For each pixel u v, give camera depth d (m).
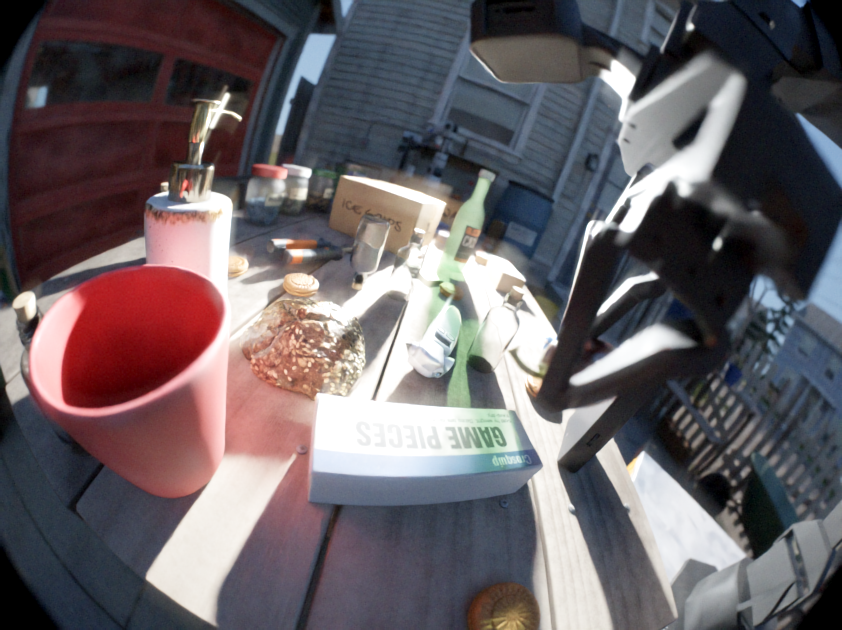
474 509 0.157
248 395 0.172
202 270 0.147
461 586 0.105
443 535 0.134
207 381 0.081
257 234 0.427
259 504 0.112
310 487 0.117
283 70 2.051
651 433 1.682
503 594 0.094
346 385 0.203
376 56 2.362
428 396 0.246
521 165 2.814
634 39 1.777
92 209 0.846
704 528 0.193
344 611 0.077
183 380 0.066
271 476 0.130
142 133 1.023
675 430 1.561
